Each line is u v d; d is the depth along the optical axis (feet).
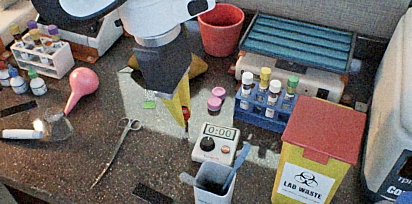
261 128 2.458
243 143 2.370
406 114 1.664
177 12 1.608
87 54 2.974
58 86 2.736
